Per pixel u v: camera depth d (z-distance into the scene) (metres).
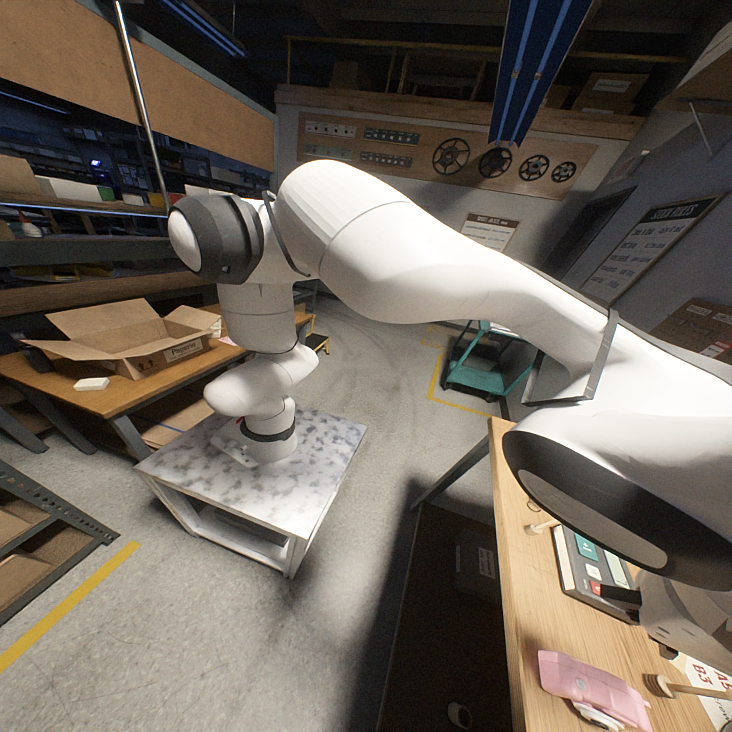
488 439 0.775
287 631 0.818
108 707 0.650
